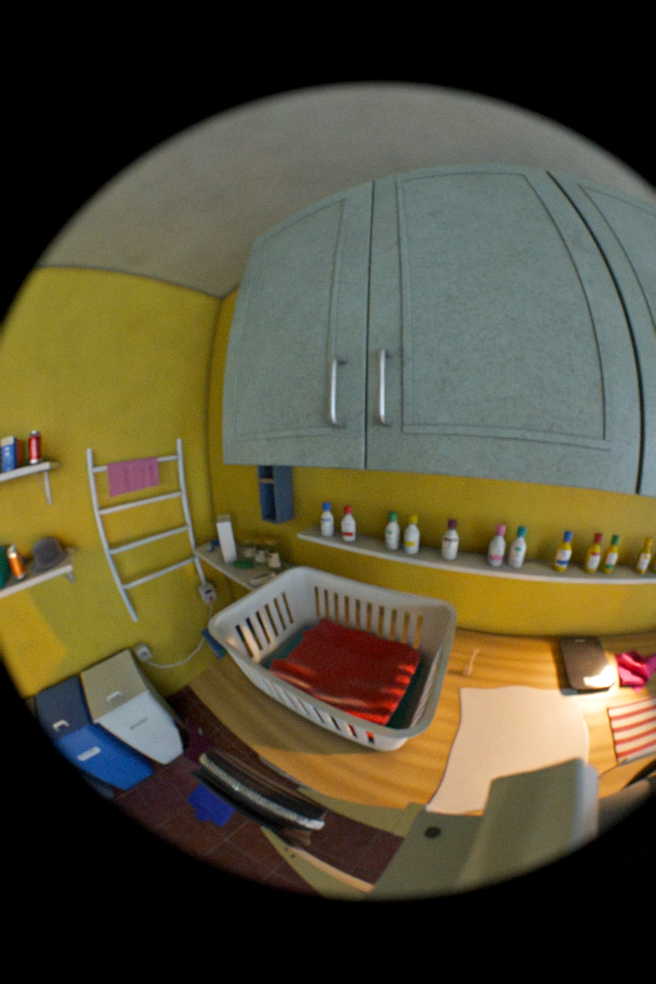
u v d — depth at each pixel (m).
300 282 0.317
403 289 0.253
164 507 0.850
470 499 0.584
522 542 0.491
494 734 0.270
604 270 0.114
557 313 0.180
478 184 0.129
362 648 0.534
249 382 0.407
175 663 0.767
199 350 0.875
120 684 0.307
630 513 0.385
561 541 0.493
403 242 0.228
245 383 0.413
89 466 0.428
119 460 0.600
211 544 1.000
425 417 0.286
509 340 0.220
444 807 0.121
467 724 0.314
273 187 0.240
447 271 0.223
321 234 0.275
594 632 0.456
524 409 0.233
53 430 0.247
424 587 0.685
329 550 0.810
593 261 0.117
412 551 0.605
